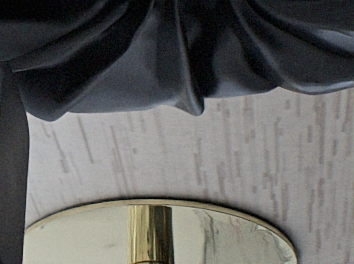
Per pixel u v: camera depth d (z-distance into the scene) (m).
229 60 0.222
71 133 0.294
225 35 0.215
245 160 0.301
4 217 0.166
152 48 0.221
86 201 0.330
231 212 0.323
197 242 0.340
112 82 0.231
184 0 0.209
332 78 0.220
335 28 0.207
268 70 0.222
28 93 0.235
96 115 0.285
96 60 0.220
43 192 0.326
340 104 0.272
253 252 0.344
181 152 0.299
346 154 0.294
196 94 0.225
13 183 0.175
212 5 0.209
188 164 0.305
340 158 0.296
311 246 0.347
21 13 0.209
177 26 0.208
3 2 0.210
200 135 0.290
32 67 0.225
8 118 0.176
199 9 0.210
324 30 0.208
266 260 0.349
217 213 0.323
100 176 0.315
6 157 0.171
